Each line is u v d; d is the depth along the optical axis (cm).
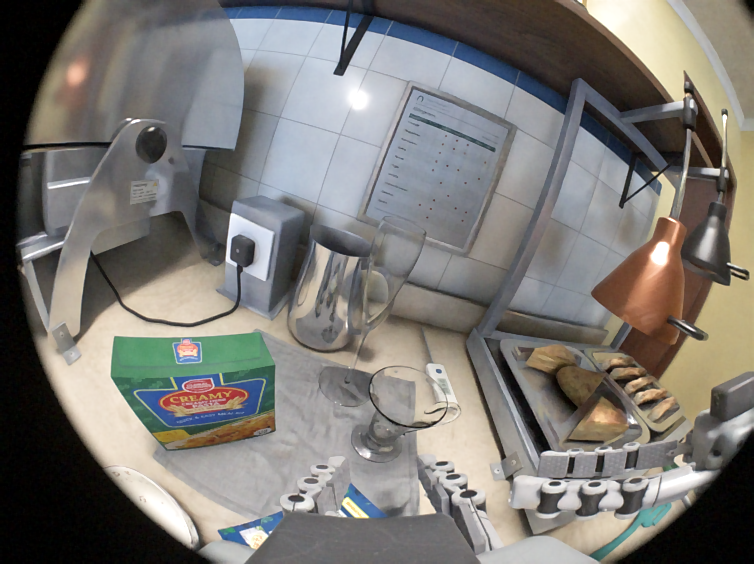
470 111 44.3
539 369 33.0
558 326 52.9
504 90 44.0
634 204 50.6
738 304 41.5
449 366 38.1
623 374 30.9
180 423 7.3
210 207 42.7
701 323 68.1
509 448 19.2
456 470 17.2
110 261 17.4
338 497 6.1
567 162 36.1
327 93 42.7
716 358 43.7
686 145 18.5
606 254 52.9
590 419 17.0
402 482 14.6
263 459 11.6
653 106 25.0
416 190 47.0
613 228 51.5
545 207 37.5
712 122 44.6
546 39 29.1
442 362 38.8
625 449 6.7
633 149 45.8
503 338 42.7
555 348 34.7
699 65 39.6
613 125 42.5
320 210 47.4
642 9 36.3
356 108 43.7
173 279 26.4
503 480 15.7
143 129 14.1
